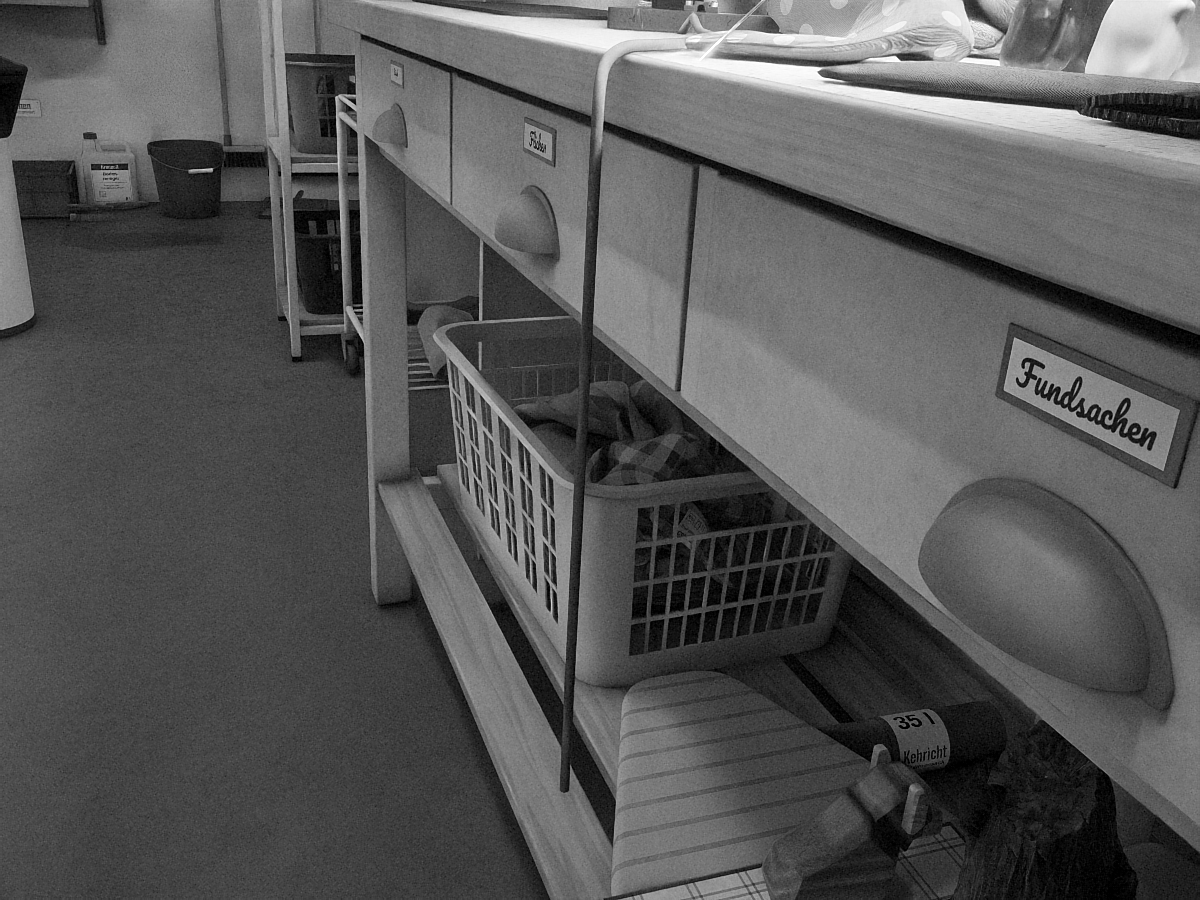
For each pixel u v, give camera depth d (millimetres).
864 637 1349
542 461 1137
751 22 835
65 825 1267
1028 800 612
